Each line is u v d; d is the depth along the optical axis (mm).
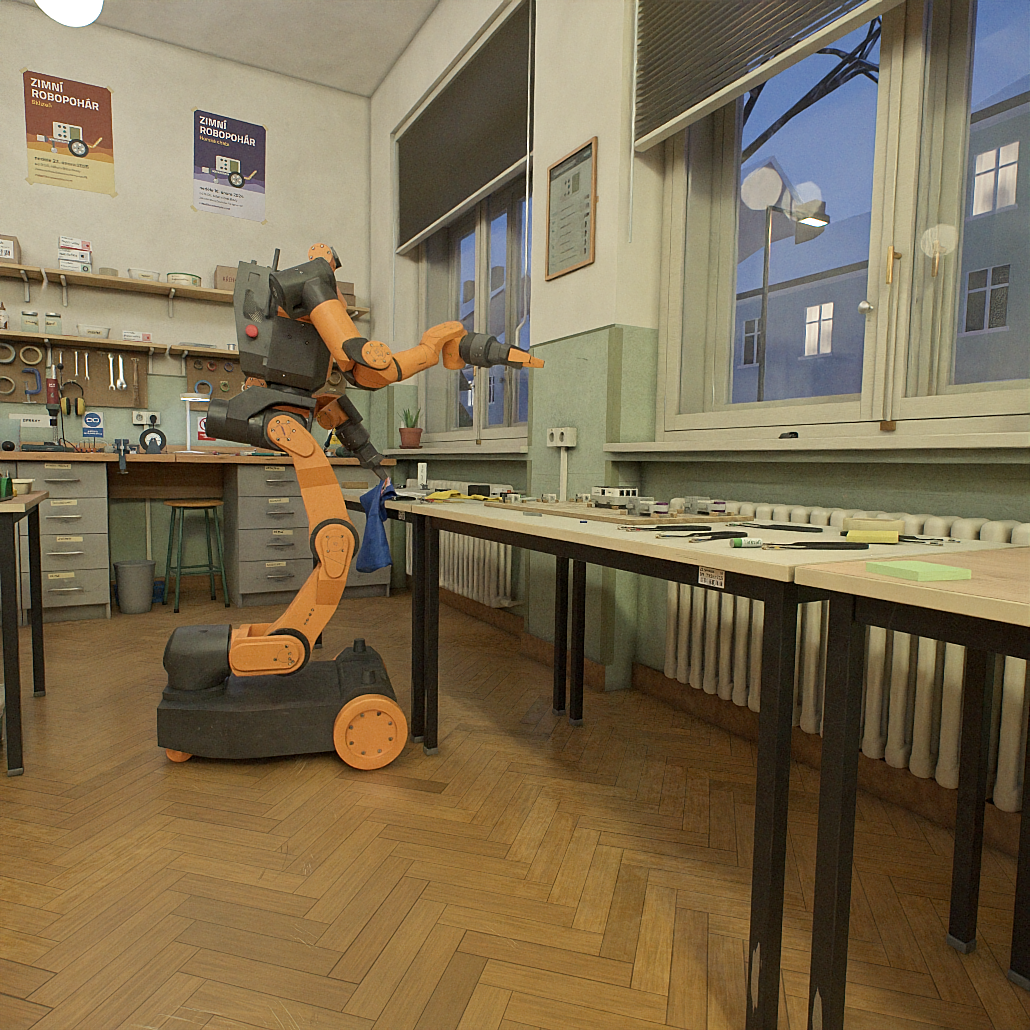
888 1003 1124
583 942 1256
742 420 2301
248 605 4078
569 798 1797
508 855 1531
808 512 1883
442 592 4254
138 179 4205
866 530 1339
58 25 3961
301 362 1977
